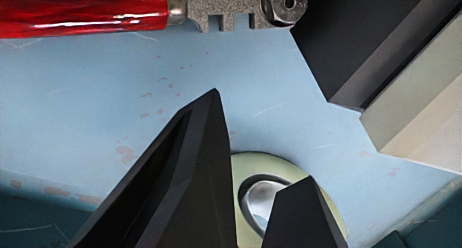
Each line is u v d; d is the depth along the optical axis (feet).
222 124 0.399
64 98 0.654
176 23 0.577
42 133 0.682
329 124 0.814
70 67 0.626
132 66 0.647
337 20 0.595
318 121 0.803
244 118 0.758
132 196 0.383
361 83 0.566
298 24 0.639
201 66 0.675
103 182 0.772
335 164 0.886
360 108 0.581
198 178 0.322
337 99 0.581
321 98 0.771
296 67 0.717
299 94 0.753
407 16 0.530
